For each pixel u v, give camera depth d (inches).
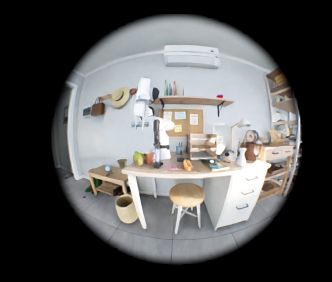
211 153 32.69
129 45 30.23
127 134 43.21
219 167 20.12
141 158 22.16
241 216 20.25
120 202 27.58
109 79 41.11
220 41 28.12
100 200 31.07
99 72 40.73
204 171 19.77
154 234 20.38
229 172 18.25
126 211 22.57
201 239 18.20
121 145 43.75
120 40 25.14
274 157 24.22
